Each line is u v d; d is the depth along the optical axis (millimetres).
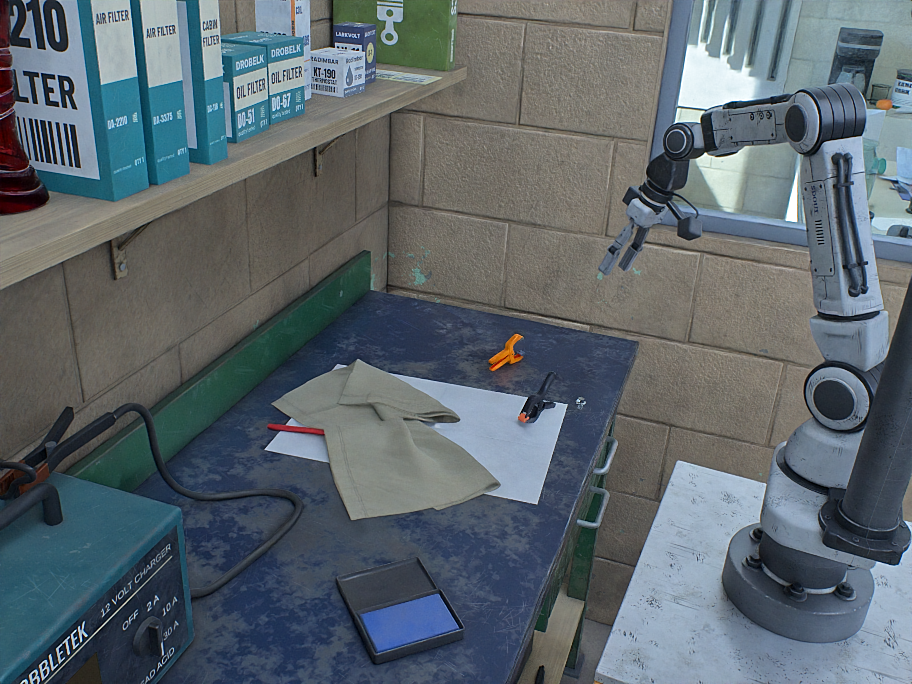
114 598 820
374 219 1913
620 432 2007
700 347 1864
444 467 1316
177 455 1315
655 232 1793
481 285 1972
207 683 940
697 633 1025
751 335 1814
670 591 1087
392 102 1288
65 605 770
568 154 1787
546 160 1807
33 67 759
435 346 1686
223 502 1220
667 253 1802
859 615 1021
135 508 895
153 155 829
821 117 890
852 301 915
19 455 1040
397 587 1083
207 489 1244
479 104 1806
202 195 881
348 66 1255
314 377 1551
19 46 755
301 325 1627
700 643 1011
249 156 953
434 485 1274
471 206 1903
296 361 1601
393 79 1403
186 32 859
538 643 1875
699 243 1772
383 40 1523
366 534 1175
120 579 823
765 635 1028
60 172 796
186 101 890
